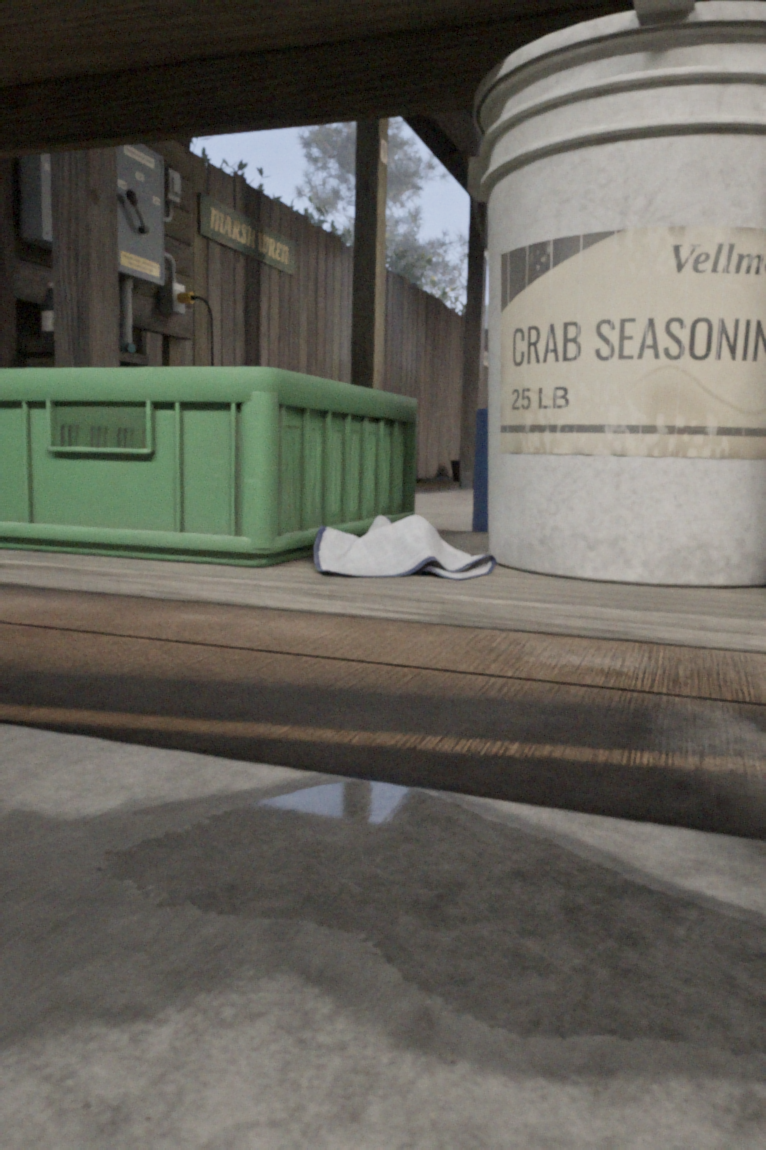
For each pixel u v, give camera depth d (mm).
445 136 7404
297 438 719
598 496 638
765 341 604
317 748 874
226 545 675
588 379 629
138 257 3500
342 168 32934
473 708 1025
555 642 1399
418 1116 393
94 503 719
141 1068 418
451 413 9253
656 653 1339
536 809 738
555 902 585
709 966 515
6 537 752
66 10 932
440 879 612
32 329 3418
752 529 630
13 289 2985
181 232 3983
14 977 487
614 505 634
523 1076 420
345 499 816
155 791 755
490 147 707
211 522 685
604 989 490
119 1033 443
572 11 903
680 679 1185
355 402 813
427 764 837
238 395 657
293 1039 442
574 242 622
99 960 505
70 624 1441
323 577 640
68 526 723
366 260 4845
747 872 634
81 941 524
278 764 827
